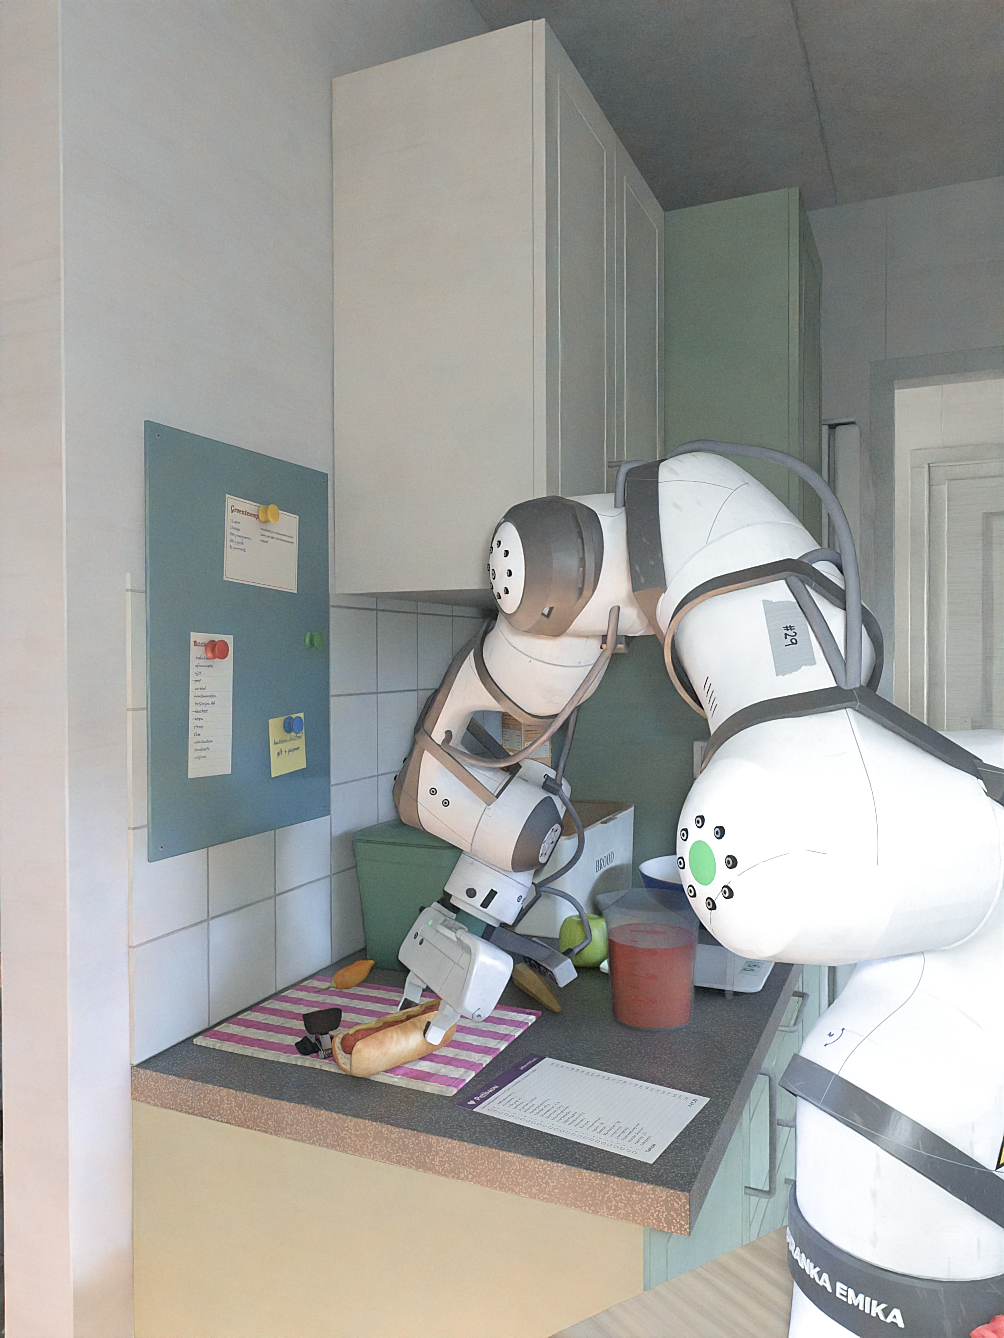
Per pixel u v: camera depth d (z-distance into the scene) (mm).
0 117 1013
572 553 674
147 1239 1058
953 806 445
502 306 1305
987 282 2531
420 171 1354
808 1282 484
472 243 1323
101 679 1028
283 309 1312
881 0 1840
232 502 1196
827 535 2112
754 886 423
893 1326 447
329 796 1389
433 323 1349
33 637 1004
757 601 544
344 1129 949
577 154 1392
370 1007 1224
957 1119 446
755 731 476
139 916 1067
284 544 1291
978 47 1984
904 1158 442
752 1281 663
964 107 2201
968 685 3727
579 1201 849
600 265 1489
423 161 1352
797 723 468
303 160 1353
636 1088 1003
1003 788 454
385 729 1543
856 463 2085
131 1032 1062
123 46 1053
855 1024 498
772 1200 1483
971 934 465
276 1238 986
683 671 609
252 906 1243
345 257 1407
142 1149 1059
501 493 1310
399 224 1369
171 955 1112
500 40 1301
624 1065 1060
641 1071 1044
